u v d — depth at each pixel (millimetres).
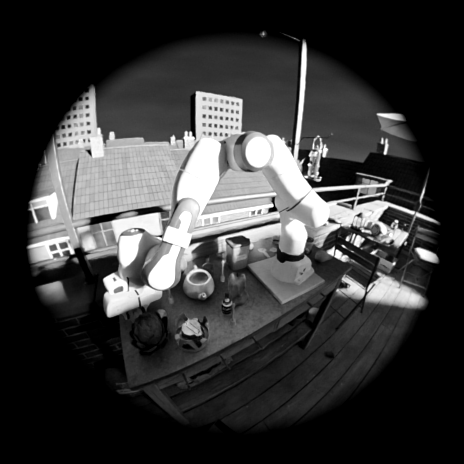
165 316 515
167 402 522
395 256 2408
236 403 923
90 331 774
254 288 739
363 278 1410
